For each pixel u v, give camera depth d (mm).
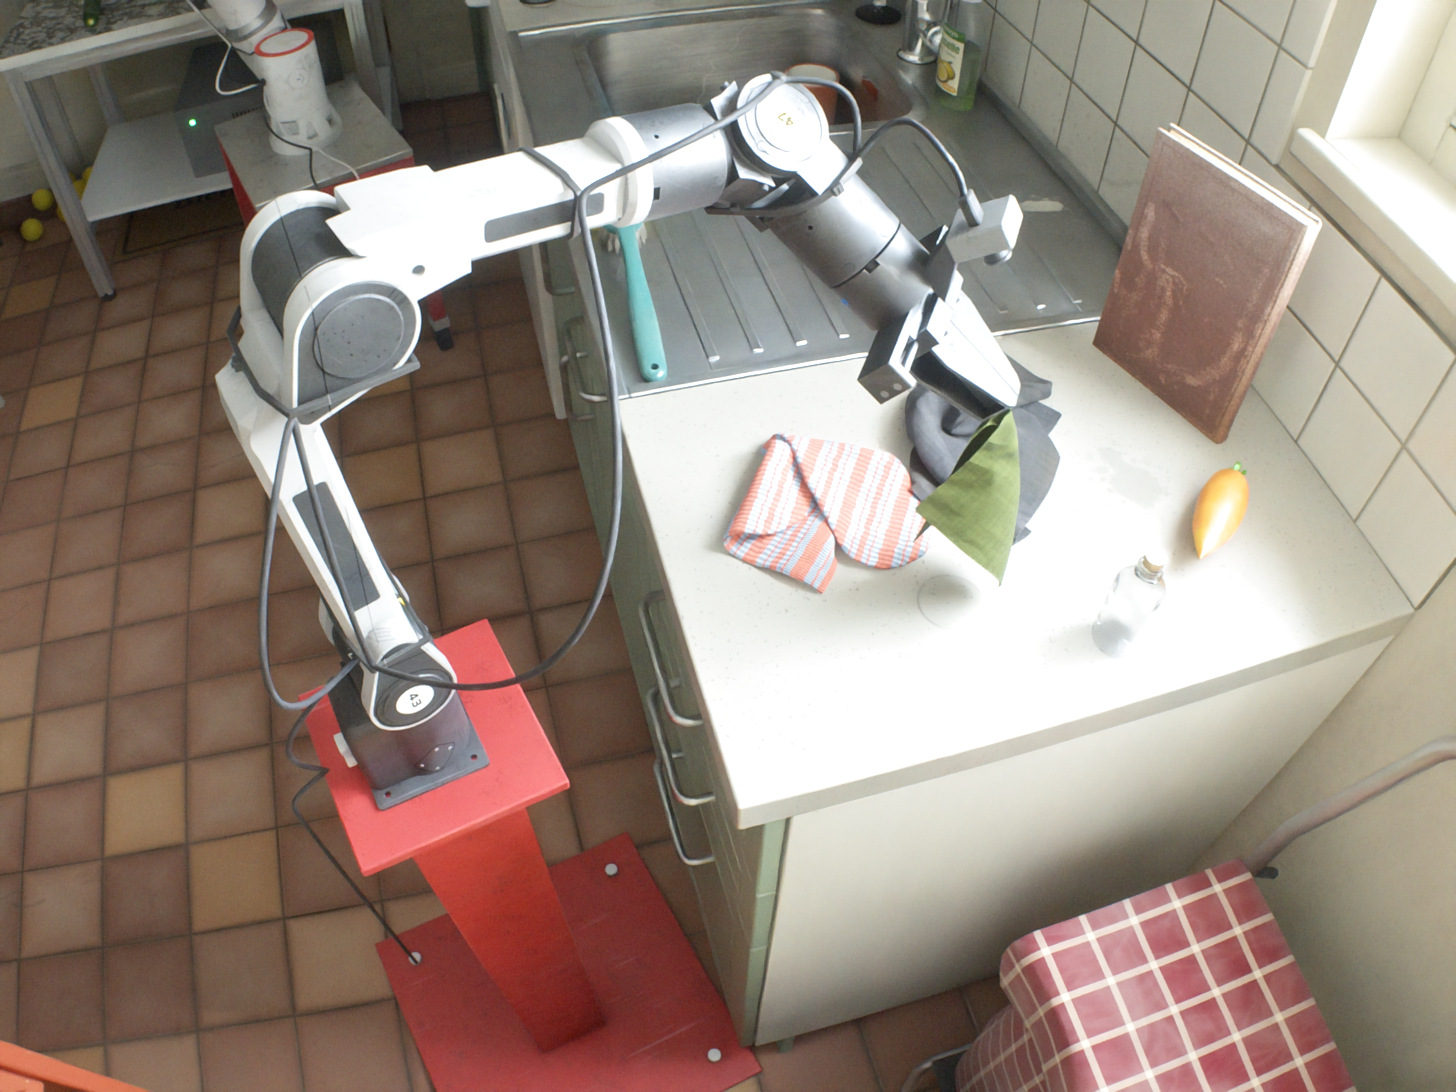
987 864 965
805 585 818
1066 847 1001
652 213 547
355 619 573
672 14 1444
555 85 1313
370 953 1501
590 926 1529
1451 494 743
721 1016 1449
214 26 1838
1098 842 1023
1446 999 819
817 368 968
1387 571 833
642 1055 1411
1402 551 811
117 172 2430
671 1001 1462
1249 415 945
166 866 1566
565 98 1290
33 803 1617
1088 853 1044
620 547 1436
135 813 1620
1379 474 822
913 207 1143
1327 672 851
